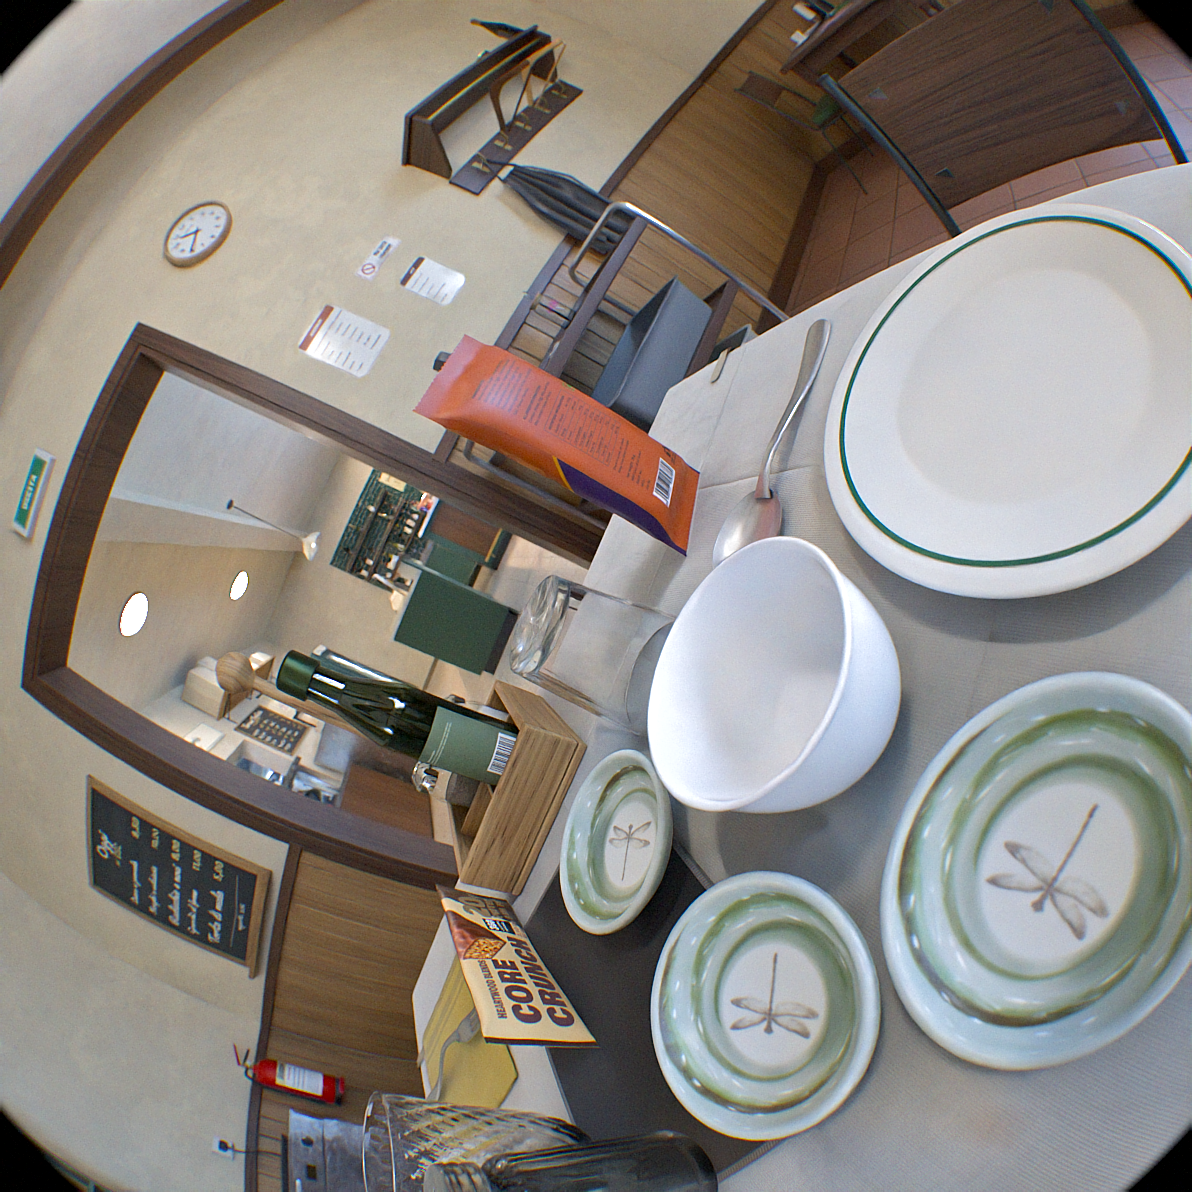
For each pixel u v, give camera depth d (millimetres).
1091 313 95
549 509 1678
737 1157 86
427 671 8122
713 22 1305
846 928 101
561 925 259
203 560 3734
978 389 146
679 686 183
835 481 196
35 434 886
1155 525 66
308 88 1086
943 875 96
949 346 165
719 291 1335
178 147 902
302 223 1239
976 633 128
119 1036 635
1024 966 63
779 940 130
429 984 415
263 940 1337
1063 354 109
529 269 1576
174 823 1215
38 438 897
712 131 1818
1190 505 56
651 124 1693
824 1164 65
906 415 181
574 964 229
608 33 1545
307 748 4515
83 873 994
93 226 785
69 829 986
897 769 136
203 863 1245
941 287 170
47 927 766
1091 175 497
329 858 1442
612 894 218
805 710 177
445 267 1464
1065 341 108
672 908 192
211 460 3152
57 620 1058
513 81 1429
